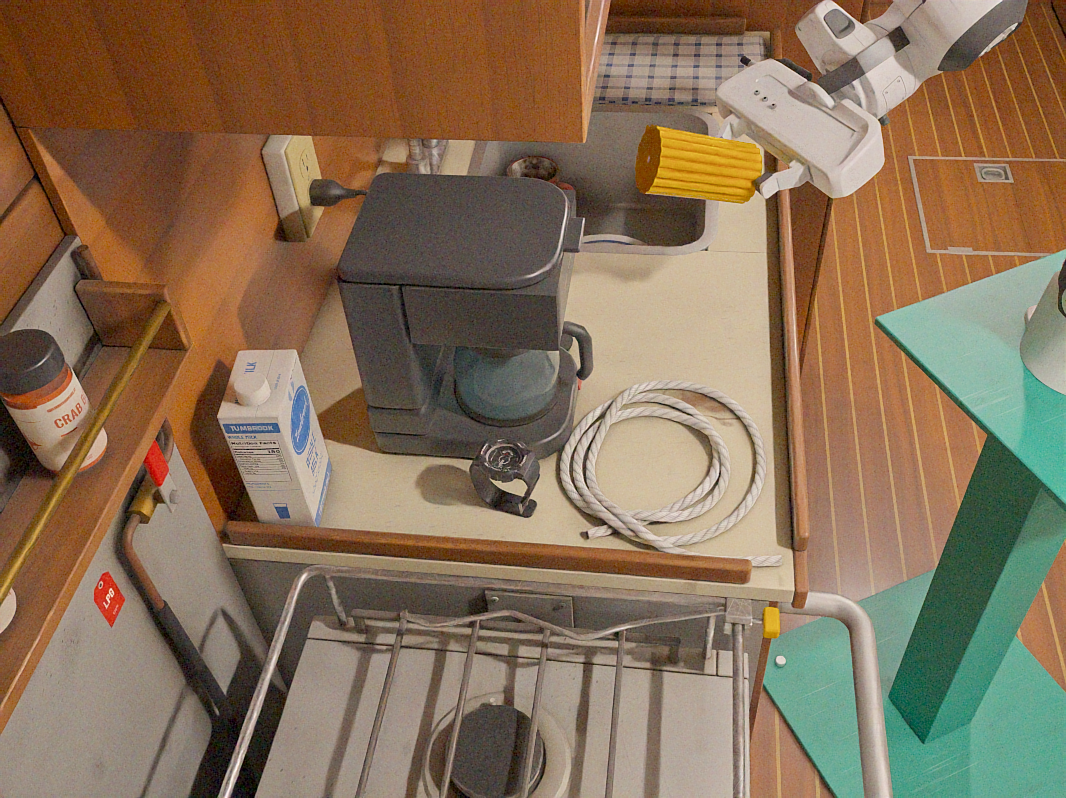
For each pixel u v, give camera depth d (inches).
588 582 41.10
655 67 66.98
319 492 42.89
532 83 25.69
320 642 40.88
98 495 28.62
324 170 52.06
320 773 37.20
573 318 51.06
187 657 38.81
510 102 26.14
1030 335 48.62
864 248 109.07
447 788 34.93
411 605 43.90
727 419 45.87
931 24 38.67
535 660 39.87
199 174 38.78
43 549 27.44
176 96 27.32
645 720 37.96
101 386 31.61
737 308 50.92
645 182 41.07
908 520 84.77
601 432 45.07
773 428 45.39
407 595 43.38
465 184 41.50
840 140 40.12
